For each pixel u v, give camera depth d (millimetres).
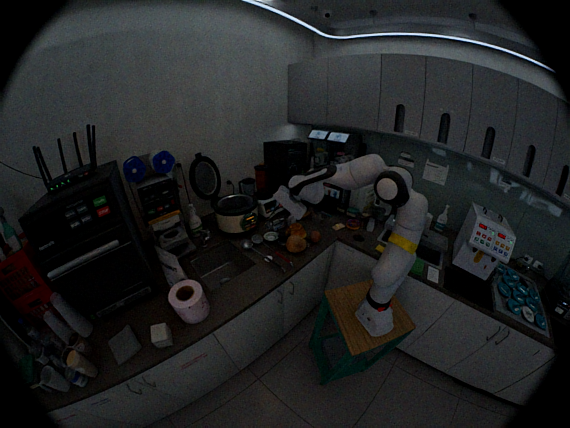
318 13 1060
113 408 343
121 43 513
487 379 490
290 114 1681
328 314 1637
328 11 979
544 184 362
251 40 1088
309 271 1169
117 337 514
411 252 537
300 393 994
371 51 1173
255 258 1061
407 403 762
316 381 1075
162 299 759
